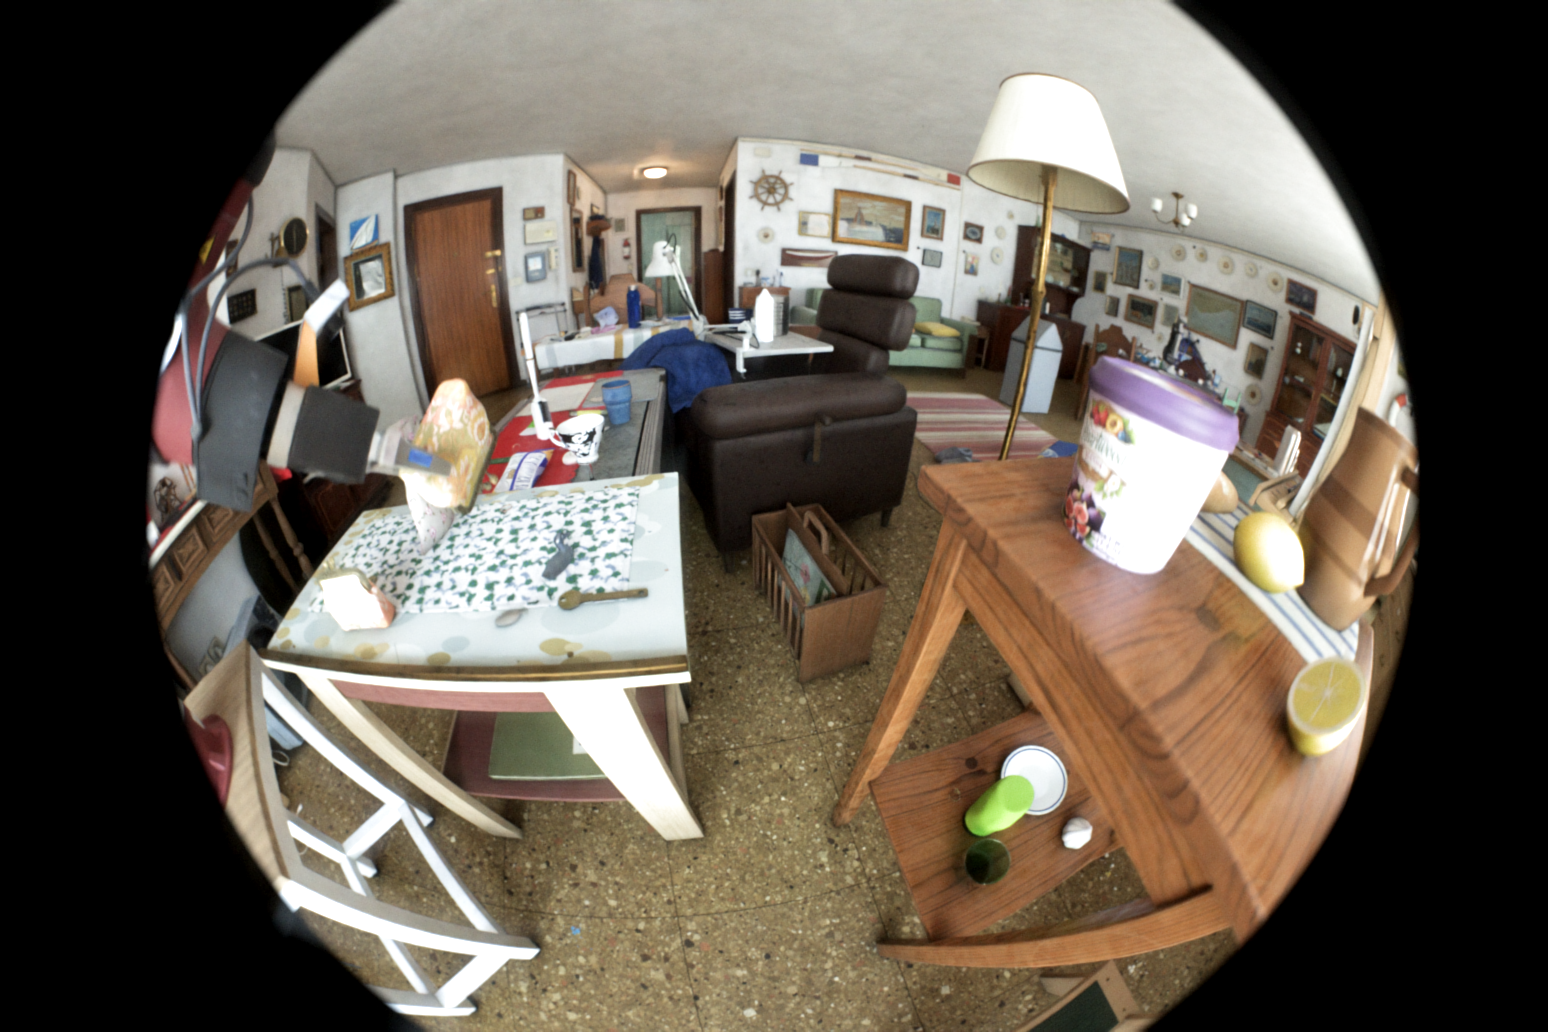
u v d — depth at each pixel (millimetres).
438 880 437
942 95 1726
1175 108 715
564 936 437
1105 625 166
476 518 500
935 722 956
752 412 1130
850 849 682
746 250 3713
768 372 1853
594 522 505
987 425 2862
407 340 2557
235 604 513
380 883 343
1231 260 2035
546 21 721
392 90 630
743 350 1359
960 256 4142
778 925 532
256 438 89
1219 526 244
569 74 1313
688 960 448
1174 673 133
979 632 1221
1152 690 128
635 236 5510
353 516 1429
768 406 1146
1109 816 142
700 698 1019
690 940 489
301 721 297
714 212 5593
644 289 2072
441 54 596
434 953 266
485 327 3111
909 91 1770
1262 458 763
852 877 625
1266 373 2050
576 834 655
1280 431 1837
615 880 581
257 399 85
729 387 1189
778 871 640
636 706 396
